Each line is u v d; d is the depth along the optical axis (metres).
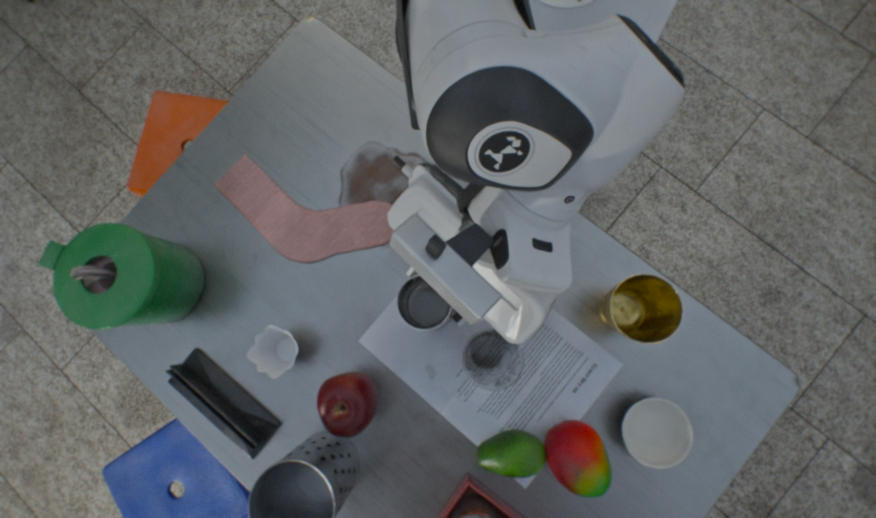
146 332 0.621
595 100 0.261
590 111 0.266
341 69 0.657
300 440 0.582
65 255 0.521
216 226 0.636
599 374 0.563
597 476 0.475
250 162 0.644
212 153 0.654
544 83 0.244
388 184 0.625
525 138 0.254
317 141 0.643
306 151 0.642
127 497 0.807
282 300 0.612
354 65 0.657
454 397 0.573
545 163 0.272
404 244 0.303
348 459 0.532
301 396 0.590
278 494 0.515
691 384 0.553
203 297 0.622
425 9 0.295
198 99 0.916
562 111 0.252
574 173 0.303
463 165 0.267
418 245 0.303
